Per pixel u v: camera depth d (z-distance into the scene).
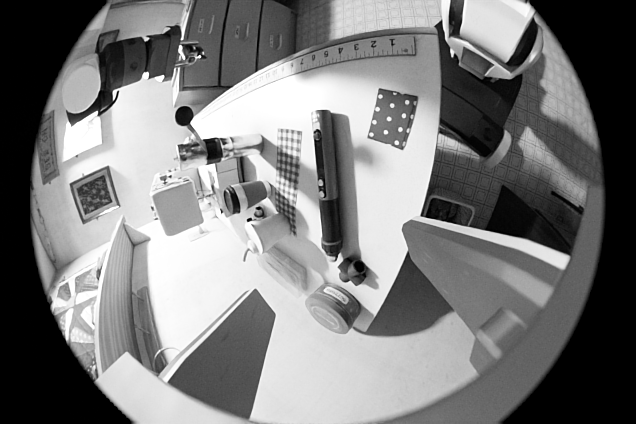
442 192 0.615
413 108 0.150
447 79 0.411
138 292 0.320
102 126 0.338
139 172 0.663
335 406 0.171
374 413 0.140
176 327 0.288
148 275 0.424
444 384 0.153
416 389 0.172
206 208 0.870
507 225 0.373
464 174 0.612
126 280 0.313
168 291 0.396
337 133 0.227
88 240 0.333
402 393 0.174
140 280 0.384
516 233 0.297
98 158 0.371
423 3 0.332
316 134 0.211
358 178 0.230
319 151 0.222
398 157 0.184
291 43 0.898
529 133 0.290
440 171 0.695
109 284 0.189
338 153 0.238
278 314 0.416
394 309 0.419
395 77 0.148
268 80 0.272
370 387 0.209
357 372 0.253
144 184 0.712
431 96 0.132
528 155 0.327
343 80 0.190
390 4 0.441
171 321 0.298
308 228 0.340
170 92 0.668
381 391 0.193
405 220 0.203
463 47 0.163
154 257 0.527
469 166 0.582
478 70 0.232
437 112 0.135
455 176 0.648
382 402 0.164
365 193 0.231
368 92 0.177
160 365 0.147
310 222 0.330
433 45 0.101
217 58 0.569
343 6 0.591
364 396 0.189
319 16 0.715
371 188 0.222
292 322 0.395
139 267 0.440
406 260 0.623
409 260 0.621
